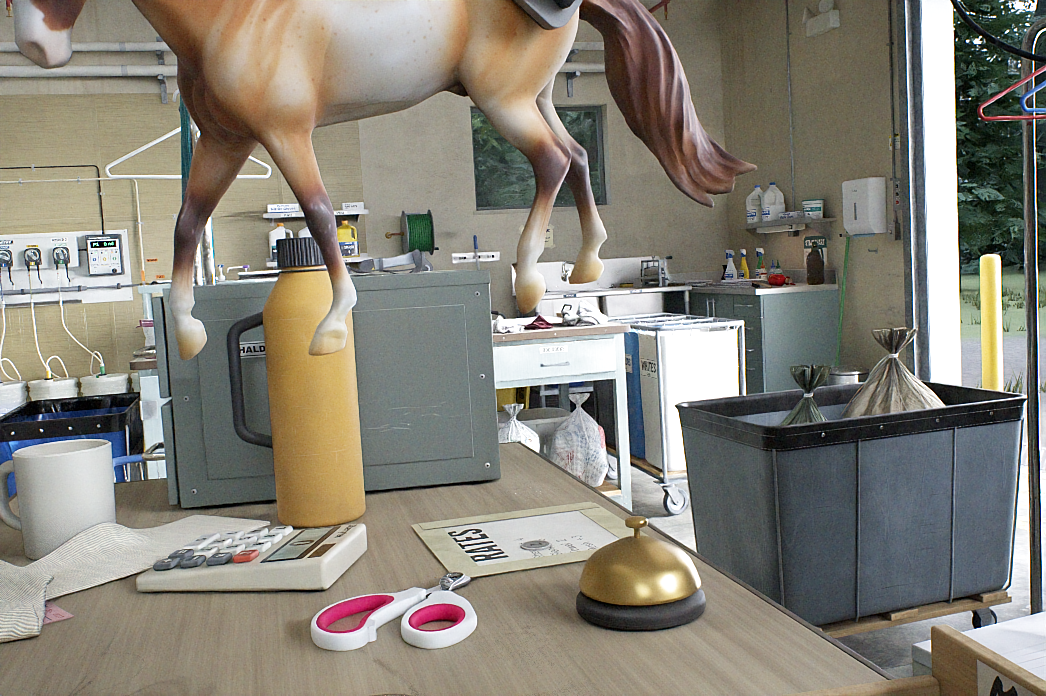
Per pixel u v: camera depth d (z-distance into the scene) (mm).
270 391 934
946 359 5950
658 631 630
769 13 7419
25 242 6910
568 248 7989
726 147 8244
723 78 8204
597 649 606
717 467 2864
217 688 581
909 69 5860
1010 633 1004
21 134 6940
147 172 7160
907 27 5840
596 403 5221
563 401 5134
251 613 706
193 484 1025
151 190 7174
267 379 1030
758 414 3156
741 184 8040
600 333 4243
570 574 753
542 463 1169
